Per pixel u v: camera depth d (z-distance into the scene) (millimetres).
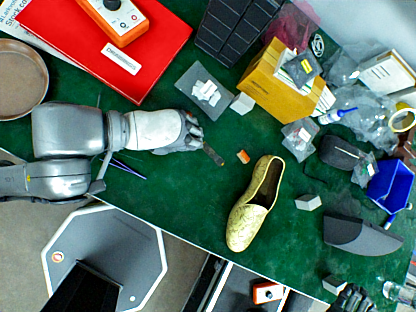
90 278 871
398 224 795
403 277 792
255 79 527
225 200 573
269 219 612
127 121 340
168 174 530
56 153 269
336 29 726
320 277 660
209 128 571
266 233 607
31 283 1058
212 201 562
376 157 772
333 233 632
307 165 666
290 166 646
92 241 941
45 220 1099
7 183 331
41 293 1070
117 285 954
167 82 543
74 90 474
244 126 604
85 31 463
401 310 1945
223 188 574
